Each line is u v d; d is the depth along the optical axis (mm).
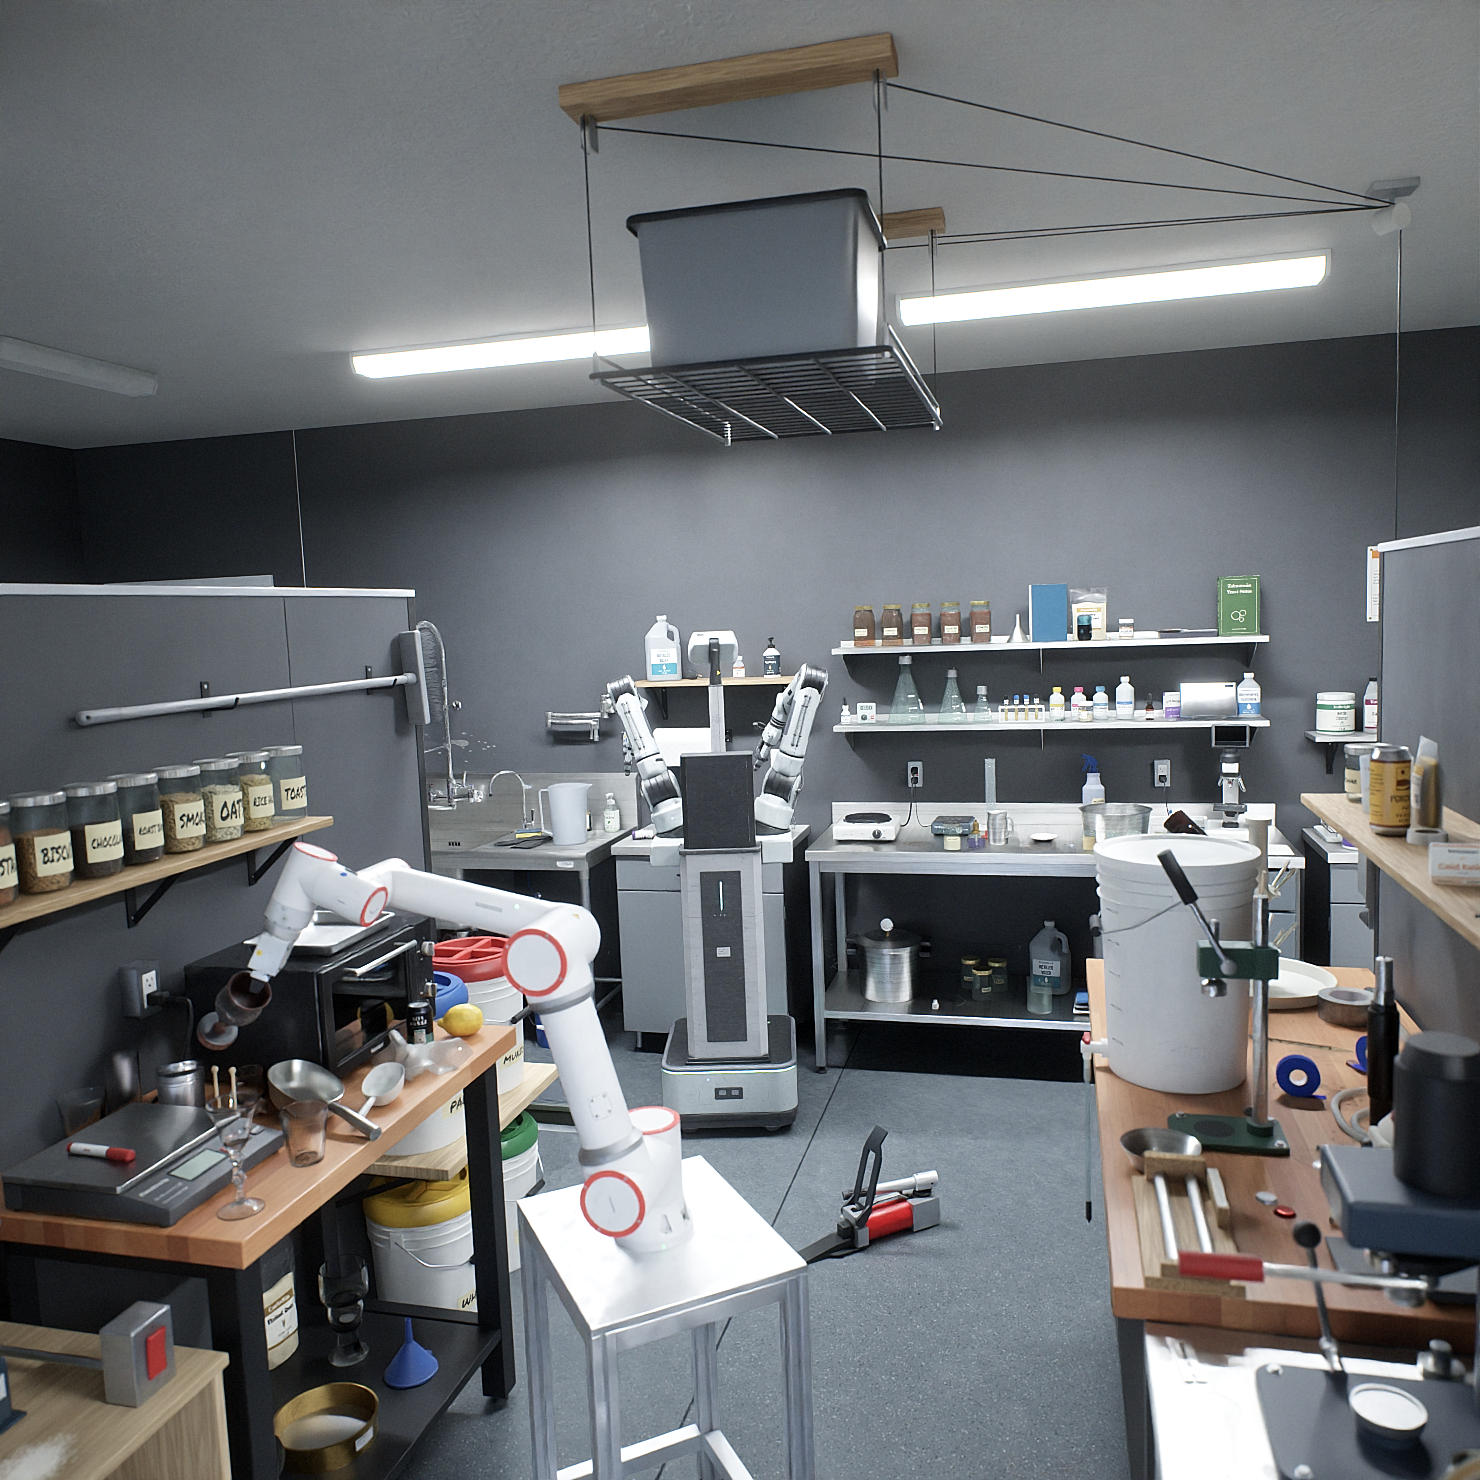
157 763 2526
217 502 5869
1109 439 4803
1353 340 4547
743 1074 4192
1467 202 3003
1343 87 2285
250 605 2824
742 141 2304
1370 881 2966
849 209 2163
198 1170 2022
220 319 3655
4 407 4898
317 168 2487
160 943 2528
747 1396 2825
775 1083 4192
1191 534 4764
